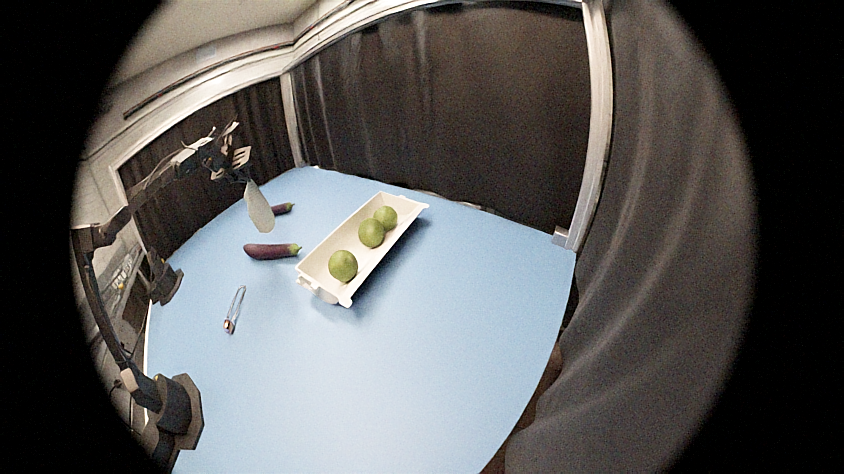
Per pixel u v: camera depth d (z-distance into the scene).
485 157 0.578
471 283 0.443
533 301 0.387
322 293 0.403
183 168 0.205
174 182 0.552
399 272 0.483
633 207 0.159
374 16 0.403
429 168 0.720
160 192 0.478
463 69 0.457
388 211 0.563
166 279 0.381
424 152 0.697
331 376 0.298
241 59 1.393
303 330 0.370
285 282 0.473
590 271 0.341
